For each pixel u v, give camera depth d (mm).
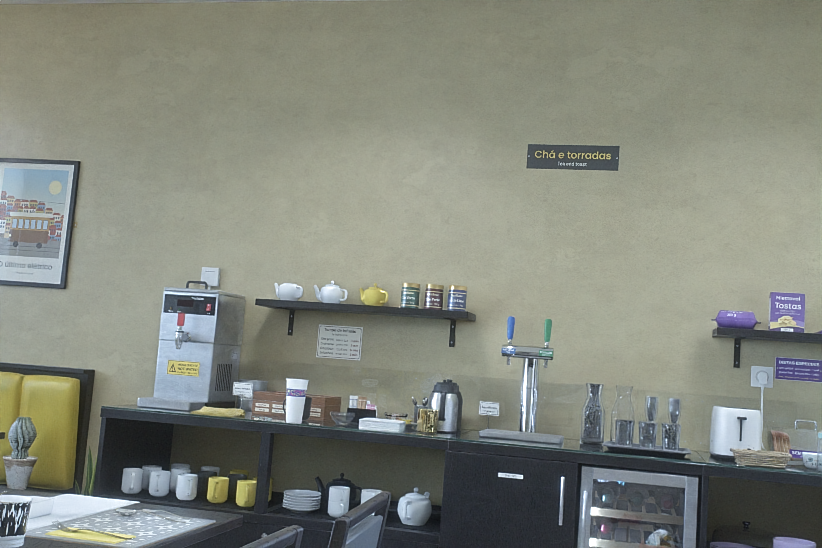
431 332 4203
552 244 4128
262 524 3657
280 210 4428
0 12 4891
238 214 4473
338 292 4169
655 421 3950
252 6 4579
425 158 4300
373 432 3585
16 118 4800
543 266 4126
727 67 4048
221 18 4609
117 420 3933
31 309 4658
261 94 4516
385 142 4351
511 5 4292
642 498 3538
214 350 4078
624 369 4001
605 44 4176
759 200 3958
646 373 3979
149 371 4483
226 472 4341
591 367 4032
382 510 2214
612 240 4073
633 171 4086
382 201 4322
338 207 4366
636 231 4055
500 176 4213
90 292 4598
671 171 4051
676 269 4000
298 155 4439
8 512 1860
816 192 3912
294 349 4336
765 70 4012
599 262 4074
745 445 3495
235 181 4495
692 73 4078
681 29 4110
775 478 3255
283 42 4521
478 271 4187
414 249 4263
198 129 4569
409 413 4184
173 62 4640
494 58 4281
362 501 3687
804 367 3842
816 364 3833
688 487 3330
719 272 3960
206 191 4523
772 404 3857
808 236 3899
